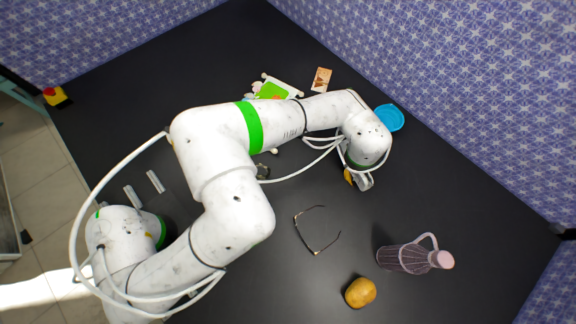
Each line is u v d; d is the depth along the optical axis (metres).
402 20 0.801
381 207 0.856
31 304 1.438
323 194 0.873
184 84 1.075
